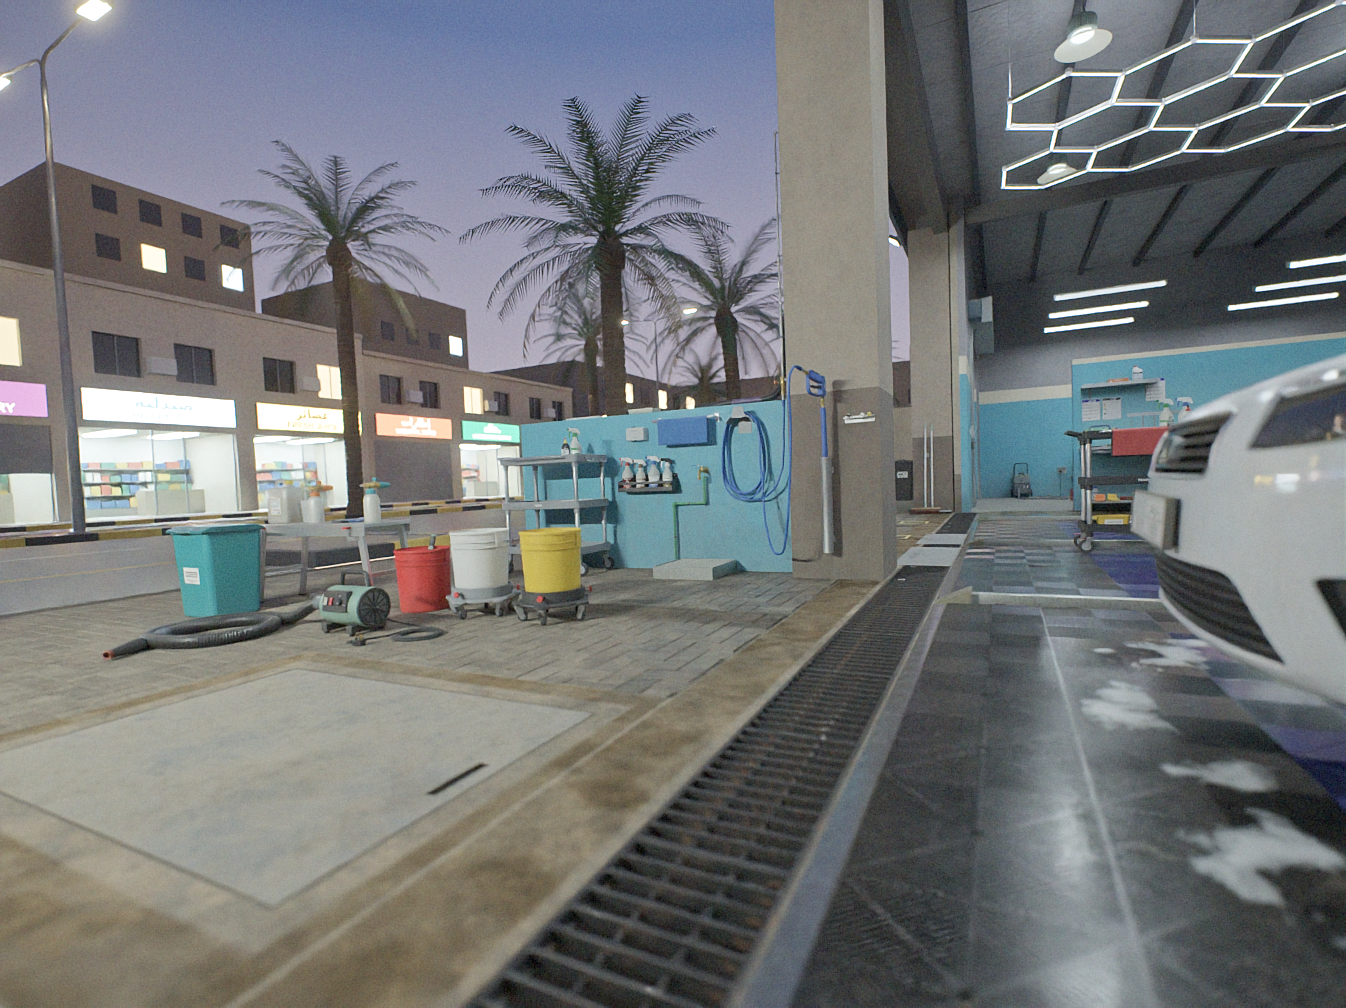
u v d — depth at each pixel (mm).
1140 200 10293
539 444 5475
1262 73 5482
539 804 1373
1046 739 1561
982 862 1080
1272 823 1163
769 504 4594
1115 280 13545
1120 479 4655
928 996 810
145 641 2952
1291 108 7748
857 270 4012
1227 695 1798
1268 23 6213
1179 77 7030
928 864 1084
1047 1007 785
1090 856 1085
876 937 918
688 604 3524
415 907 1050
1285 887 987
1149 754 1457
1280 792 1275
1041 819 1204
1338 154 8182
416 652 2713
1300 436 1223
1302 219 11405
